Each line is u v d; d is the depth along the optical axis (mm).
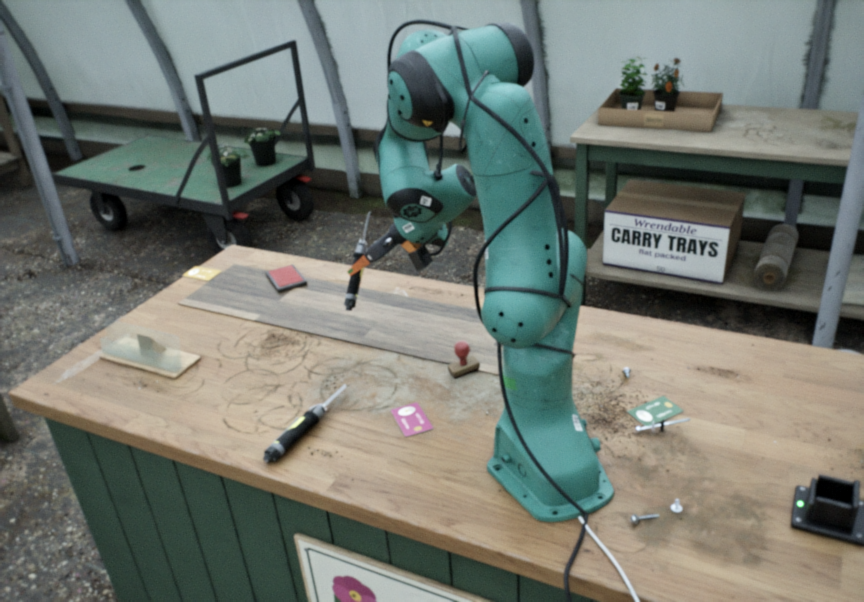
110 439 1600
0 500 2653
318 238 4313
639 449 1337
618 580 1105
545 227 1081
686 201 3285
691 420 1394
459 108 1058
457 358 1605
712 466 1290
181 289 1959
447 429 1417
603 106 3192
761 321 3294
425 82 1042
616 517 1207
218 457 1393
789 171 2798
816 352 1546
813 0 3055
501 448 1300
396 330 1715
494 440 1306
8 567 2391
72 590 2297
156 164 4473
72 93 5461
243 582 1640
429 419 1446
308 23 4097
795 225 3686
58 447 1722
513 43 1088
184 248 4318
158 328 1800
